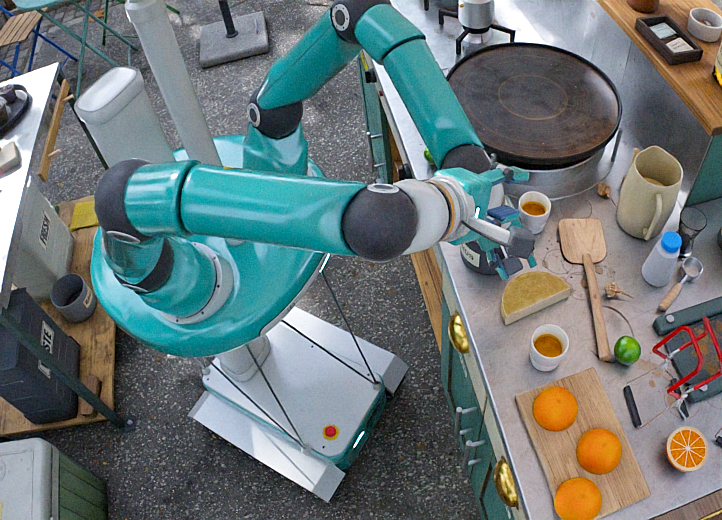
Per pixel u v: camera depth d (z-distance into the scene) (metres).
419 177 1.267
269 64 3.130
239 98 2.979
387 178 1.962
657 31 1.110
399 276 2.234
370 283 2.229
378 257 0.553
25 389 1.675
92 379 1.927
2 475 1.451
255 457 1.711
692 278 1.028
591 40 1.363
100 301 1.140
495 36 1.546
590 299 1.048
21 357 1.615
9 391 1.668
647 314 1.015
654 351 0.803
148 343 1.097
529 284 1.049
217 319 1.064
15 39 2.916
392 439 1.865
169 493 1.814
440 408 1.911
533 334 0.953
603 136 1.155
